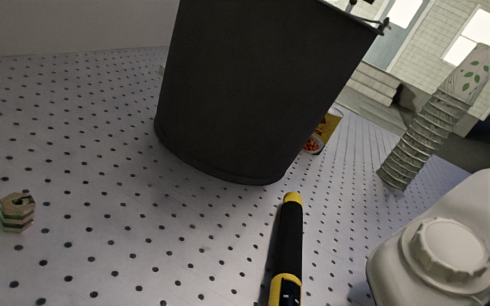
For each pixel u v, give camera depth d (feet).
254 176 1.591
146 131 1.646
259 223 1.399
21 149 1.181
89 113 1.566
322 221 1.626
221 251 1.170
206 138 1.450
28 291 0.793
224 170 1.532
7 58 1.677
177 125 1.500
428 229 1.152
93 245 0.974
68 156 1.253
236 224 1.330
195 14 1.290
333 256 1.421
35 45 1.811
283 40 1.196
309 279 1.238
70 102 1.578
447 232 1.141
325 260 1.375
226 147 1.455
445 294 1.067
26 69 1.665
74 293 0.835
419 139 2.285
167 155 1.545
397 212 2.093
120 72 2.126
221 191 1.480
